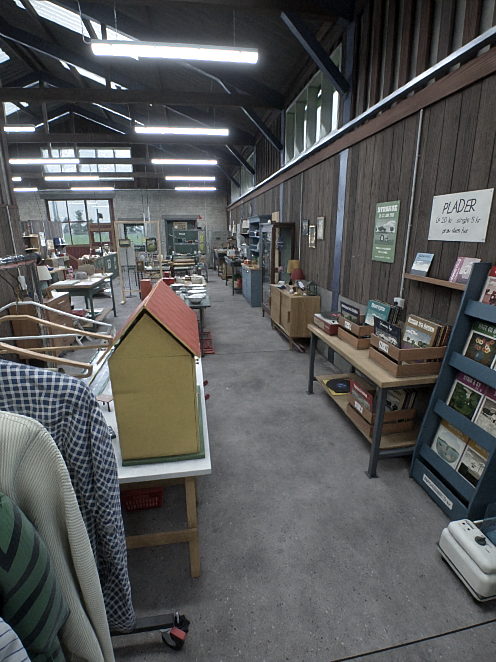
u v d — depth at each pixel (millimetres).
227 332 5569
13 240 3965
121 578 647
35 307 849
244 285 8195
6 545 291
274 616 1417
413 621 1379
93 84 8983
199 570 1594
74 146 11763
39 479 392
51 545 405
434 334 2041
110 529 611
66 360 625
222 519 1931
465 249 2039
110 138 7493
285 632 1355
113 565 669
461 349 1989
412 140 2454
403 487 2153
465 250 2040
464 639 1301
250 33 4439
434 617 1390
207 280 11010
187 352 1215
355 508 1995
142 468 1285
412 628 1353
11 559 293
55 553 410
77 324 5088
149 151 13571
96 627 493
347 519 1918
